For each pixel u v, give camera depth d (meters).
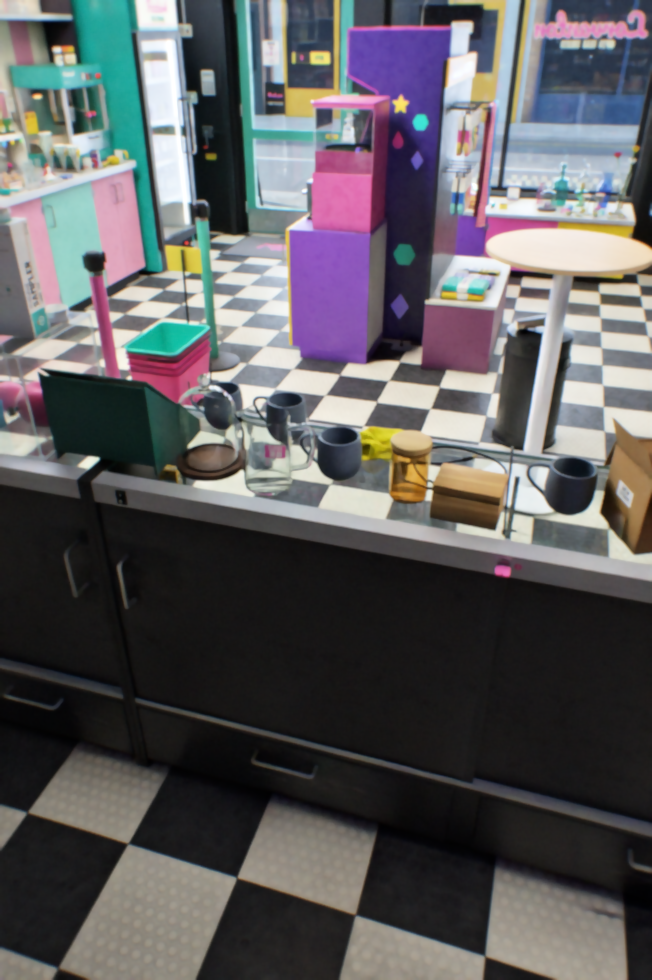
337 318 4.392
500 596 1.391
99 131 5.347
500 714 1.572
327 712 1.714
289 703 1.738
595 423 3.825
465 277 4.477
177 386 3.800
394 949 1.653
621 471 1.347
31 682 2.005
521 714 1.554
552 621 1.404
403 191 4.362
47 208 4.744
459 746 1.639
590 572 1.296
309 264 4.270
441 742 1.650
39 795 1.984
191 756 1.960
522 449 3.577
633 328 5.019
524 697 1.526
